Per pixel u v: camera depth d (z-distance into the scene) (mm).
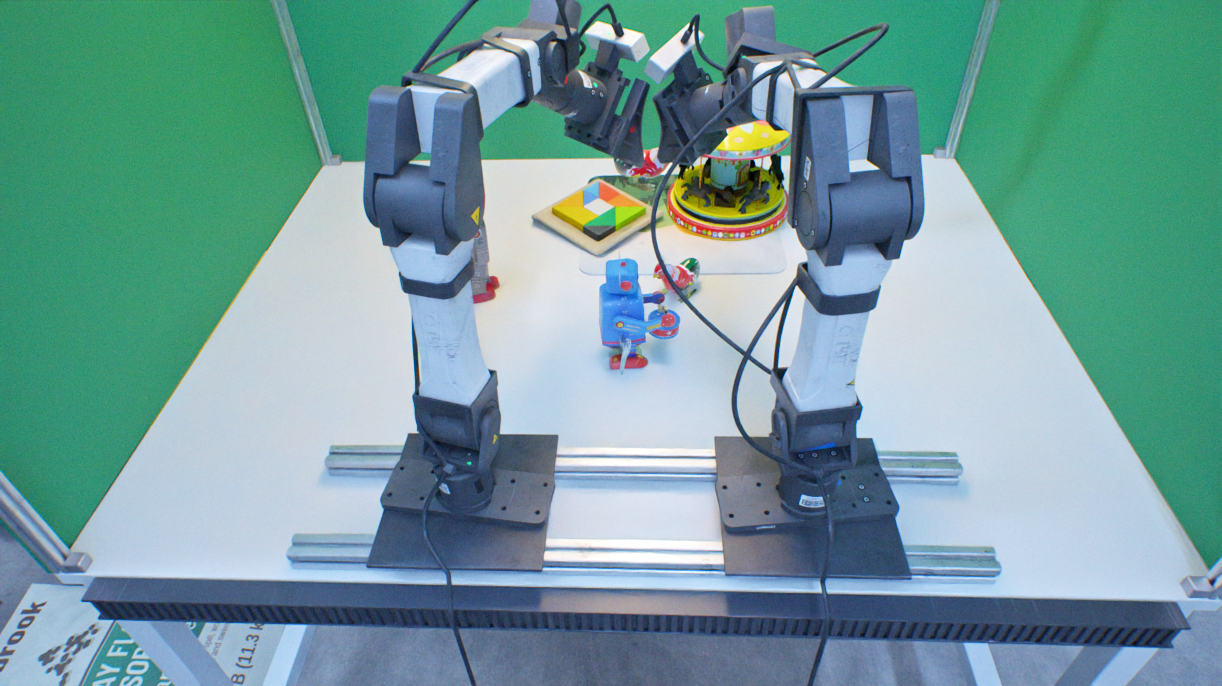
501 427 1041
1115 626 800
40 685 1515
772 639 1616
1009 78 1309
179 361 1134
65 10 912
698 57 1452
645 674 1570
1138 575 839
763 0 1378
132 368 1031
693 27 947
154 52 1075
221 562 897
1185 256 878
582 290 1263
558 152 1597
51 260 891
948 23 1389
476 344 799
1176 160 893
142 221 1050
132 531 936
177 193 1128
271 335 1207
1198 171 857
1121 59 998
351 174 1592
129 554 911
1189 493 870
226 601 862
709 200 1337
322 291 1289
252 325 1228
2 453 825
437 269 700
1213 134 835
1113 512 901
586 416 1050
